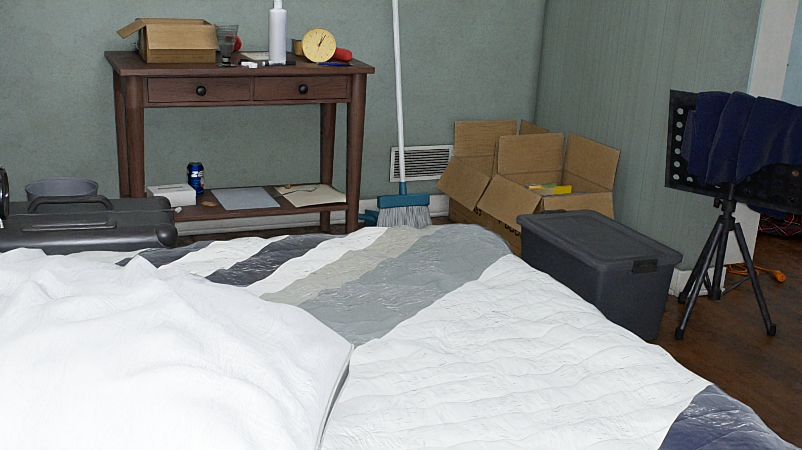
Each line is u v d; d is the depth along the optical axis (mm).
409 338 1526
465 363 1436
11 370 930
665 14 3389
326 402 1120
